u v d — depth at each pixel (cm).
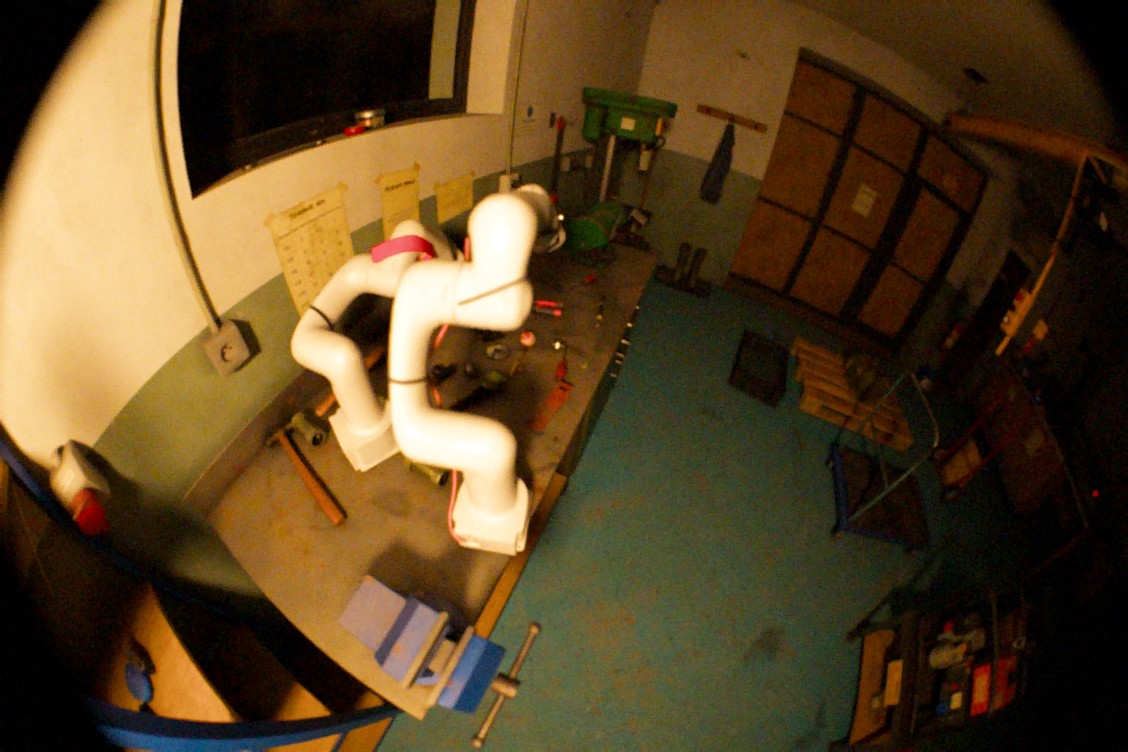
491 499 50.1
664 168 291.4
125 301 22.2
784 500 169.1
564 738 80.0
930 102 134.5
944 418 247.8
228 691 30.4
